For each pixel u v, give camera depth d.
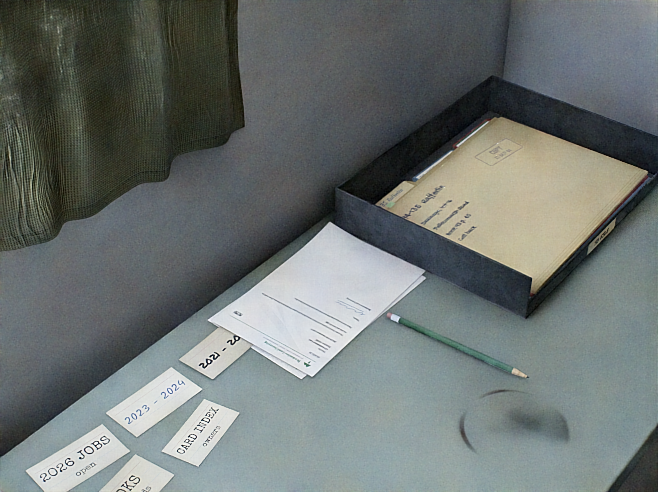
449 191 1.358
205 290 1.255
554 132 1.484
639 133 1.397
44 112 0.859
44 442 1.059
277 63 1.192
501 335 1.180
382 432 1.070
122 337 1.166
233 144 1.187
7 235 0.880
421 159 1.435
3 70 0.804
